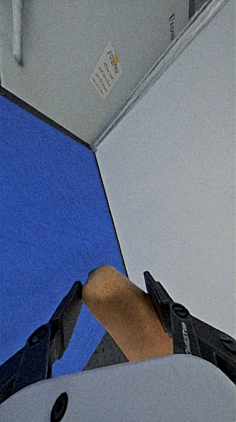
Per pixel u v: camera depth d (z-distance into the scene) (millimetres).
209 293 261
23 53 323
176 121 284
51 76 382
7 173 230
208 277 260
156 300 72
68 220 311
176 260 310
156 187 337
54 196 300
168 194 312
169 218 315
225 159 225
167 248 326
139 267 408
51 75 380
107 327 73
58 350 57
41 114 356
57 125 400
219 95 224
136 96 343
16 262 198
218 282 247
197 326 54
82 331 249
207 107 239
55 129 385
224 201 230
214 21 221
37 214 252
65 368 206
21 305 187
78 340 237
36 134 317
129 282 98
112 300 79
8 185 225
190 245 282
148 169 351
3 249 191
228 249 231
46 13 270
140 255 401
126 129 404
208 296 263
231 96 212
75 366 219
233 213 222
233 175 218
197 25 230
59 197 312
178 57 270
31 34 295
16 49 295
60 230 283
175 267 313
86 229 354
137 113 365
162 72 295
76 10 273
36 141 309
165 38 343
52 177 314
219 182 234
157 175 331
